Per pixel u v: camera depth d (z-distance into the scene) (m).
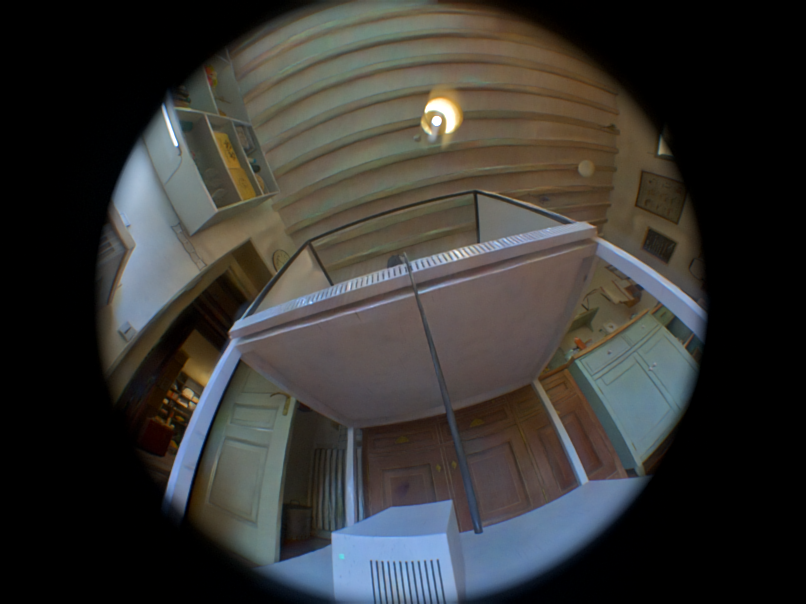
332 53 0.830
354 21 0.610
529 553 0.153
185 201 0.609
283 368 0.554
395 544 0.147
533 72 0.955
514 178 1.879
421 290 0.371
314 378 0.606
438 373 0.155
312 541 0.611
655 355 0.577
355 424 0.945
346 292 0.368
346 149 1.568
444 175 1.799
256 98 0.978
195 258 0.785
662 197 0.934
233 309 2.335
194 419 0.226
